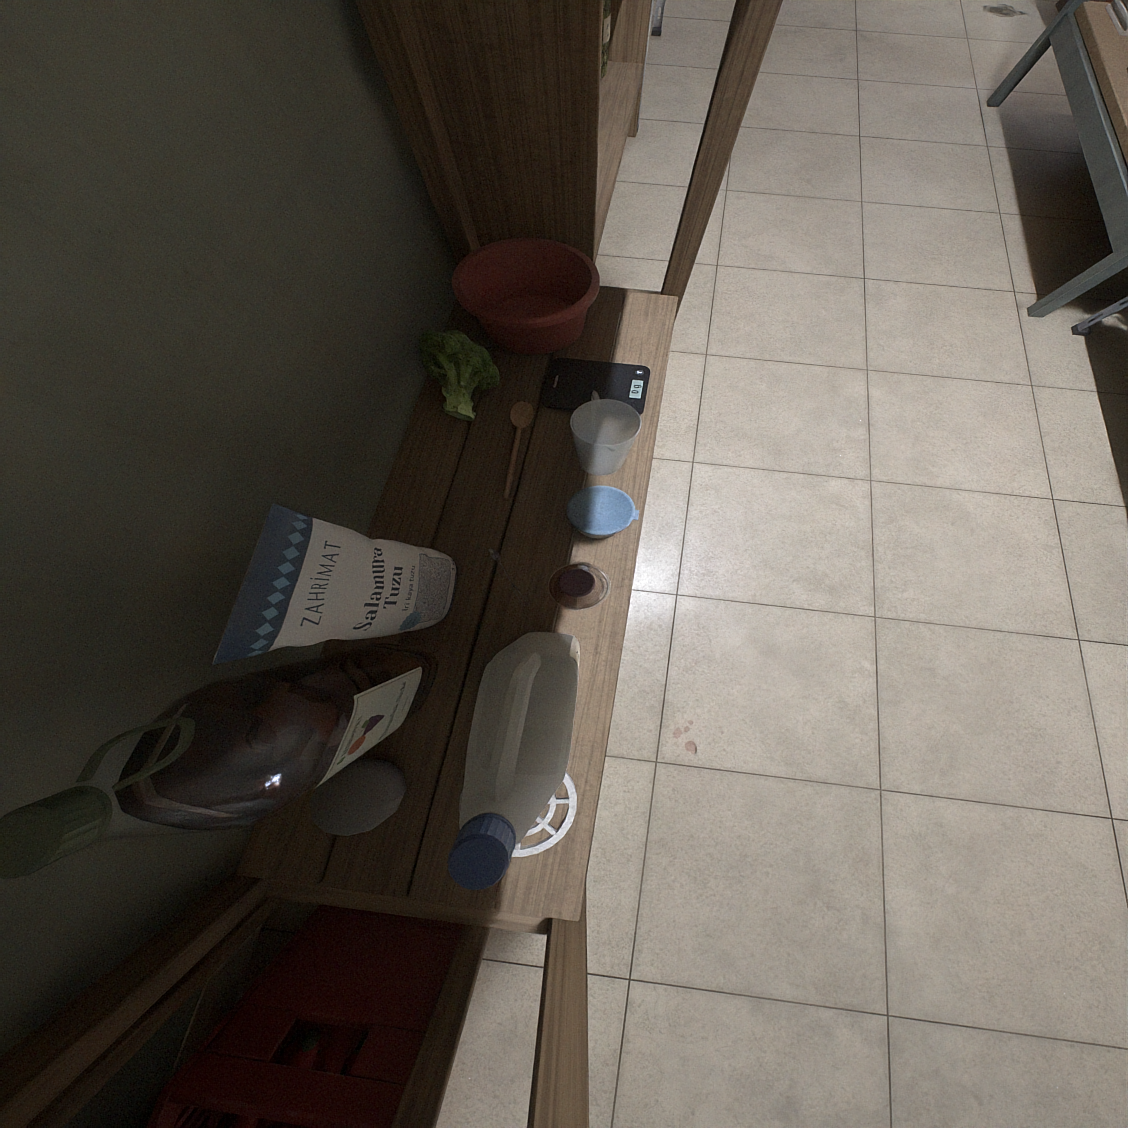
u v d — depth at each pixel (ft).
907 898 1.816
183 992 1.246
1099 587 2.268
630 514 1.555
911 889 1.826
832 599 2.236
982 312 2.890
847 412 2.618
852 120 3.569
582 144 1.727
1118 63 2.751
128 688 1.046
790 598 2.236
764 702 2.068
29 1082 0.821
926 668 2.125
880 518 2.389
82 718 0.958
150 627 1.071
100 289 0.841
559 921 1.373
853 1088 1.620
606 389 1.975
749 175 3.332
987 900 1.815
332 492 1.687
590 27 1.369
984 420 2.607
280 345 1.298
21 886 0.905
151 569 1.045
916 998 1.708
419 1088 1.055
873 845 1.878
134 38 0.818
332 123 1.330
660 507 2.401
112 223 0.840
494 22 1.383
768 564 2.296
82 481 0.873
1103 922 1.793
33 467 0.794
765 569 2.287
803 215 3.188
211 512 1.177
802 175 3.336
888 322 2.855
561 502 1.849
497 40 1.428
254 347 1.210
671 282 2.162
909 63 3.848
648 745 2.002
